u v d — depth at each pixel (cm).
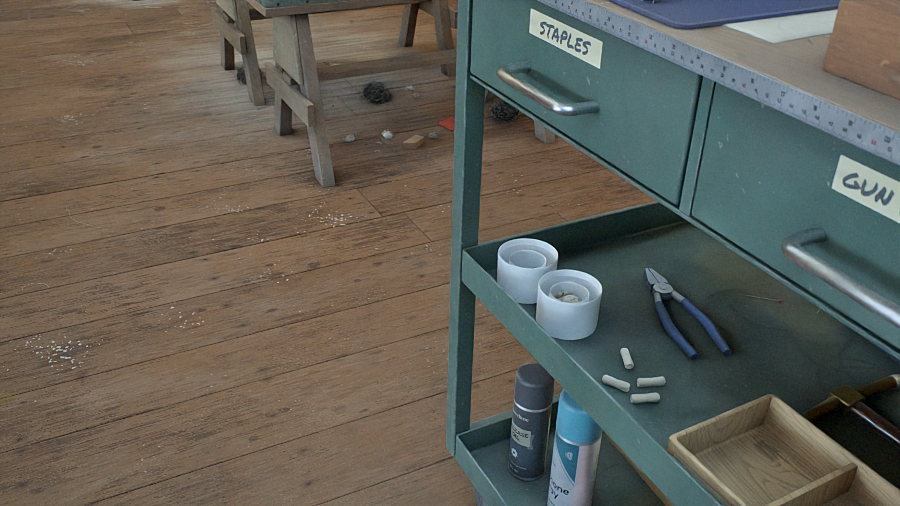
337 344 168.5
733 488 74.6
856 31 51.2
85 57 313.3
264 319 175.1
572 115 70.8
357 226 209.6
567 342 93.3
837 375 89.5
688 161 63.3
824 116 49.7
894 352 50.8
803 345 93.9
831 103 49.3
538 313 94.7
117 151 243.6
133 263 192.3
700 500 70.3
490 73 86.7
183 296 181.5
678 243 112.6
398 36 345.4
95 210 213.3
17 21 349.8
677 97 62.6
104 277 187.2
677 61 59.8
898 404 85.7
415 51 329.1
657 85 64.2
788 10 65.1
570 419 99.2
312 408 152.2
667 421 82.7
